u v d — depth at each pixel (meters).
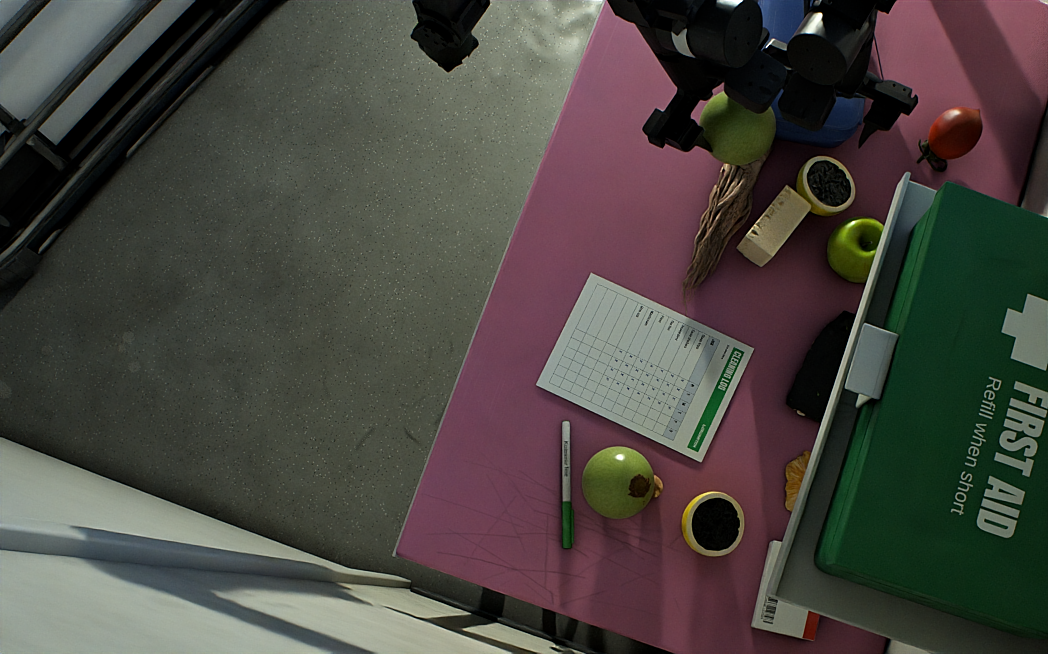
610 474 1.236
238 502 2.042
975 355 0.768
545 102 2.129
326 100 2.118
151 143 2.101
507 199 2.109
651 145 1.360
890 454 0.759
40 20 1.641
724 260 1.349
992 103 1.379
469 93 2.127
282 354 2.070
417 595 1.888
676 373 1.333
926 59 1.382
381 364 2.073
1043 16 1.394
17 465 1.395
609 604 1.307
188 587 0.765
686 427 1.327
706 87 1.078
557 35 2.143
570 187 1.352
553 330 1.335
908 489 0.758
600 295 1.339
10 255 1.963
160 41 2.022
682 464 1.325
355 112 2.117
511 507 1.315
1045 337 0.770
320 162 2.106
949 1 1.391
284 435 2.056
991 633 0.840
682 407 1.329
